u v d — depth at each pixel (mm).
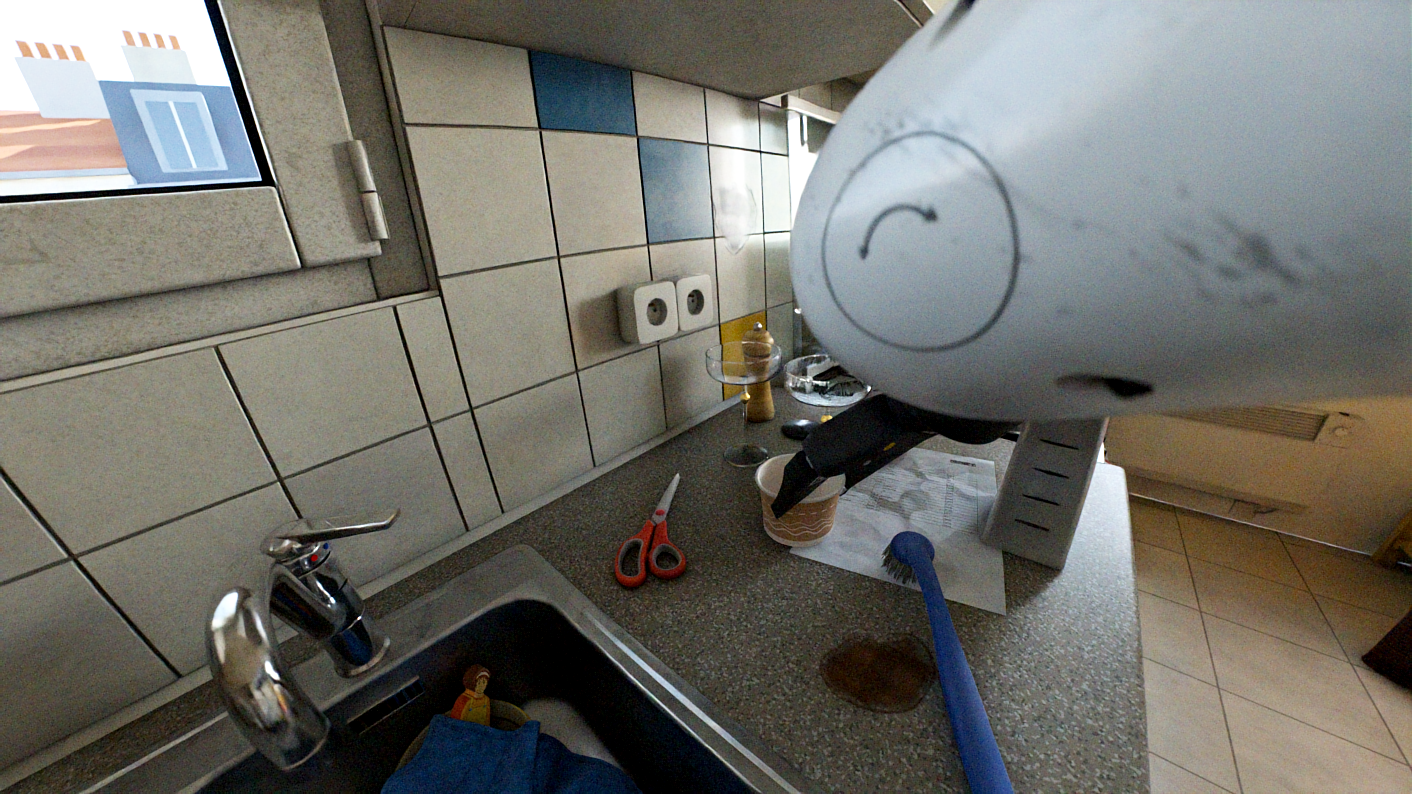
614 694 363
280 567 197
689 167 619
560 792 321
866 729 269
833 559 428
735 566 436
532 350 514
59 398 239
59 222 229
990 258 64
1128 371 60
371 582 432
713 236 697
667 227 618
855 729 270
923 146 67
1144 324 52
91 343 263
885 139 75
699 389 755
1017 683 279
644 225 588
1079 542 396
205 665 332
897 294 82
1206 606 1148
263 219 309
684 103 581
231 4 259
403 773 304
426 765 323
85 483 256
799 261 105
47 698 256
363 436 396
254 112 288
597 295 562
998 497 397
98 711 279
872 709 280
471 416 477
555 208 488
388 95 360
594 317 567
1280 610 1088
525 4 331
